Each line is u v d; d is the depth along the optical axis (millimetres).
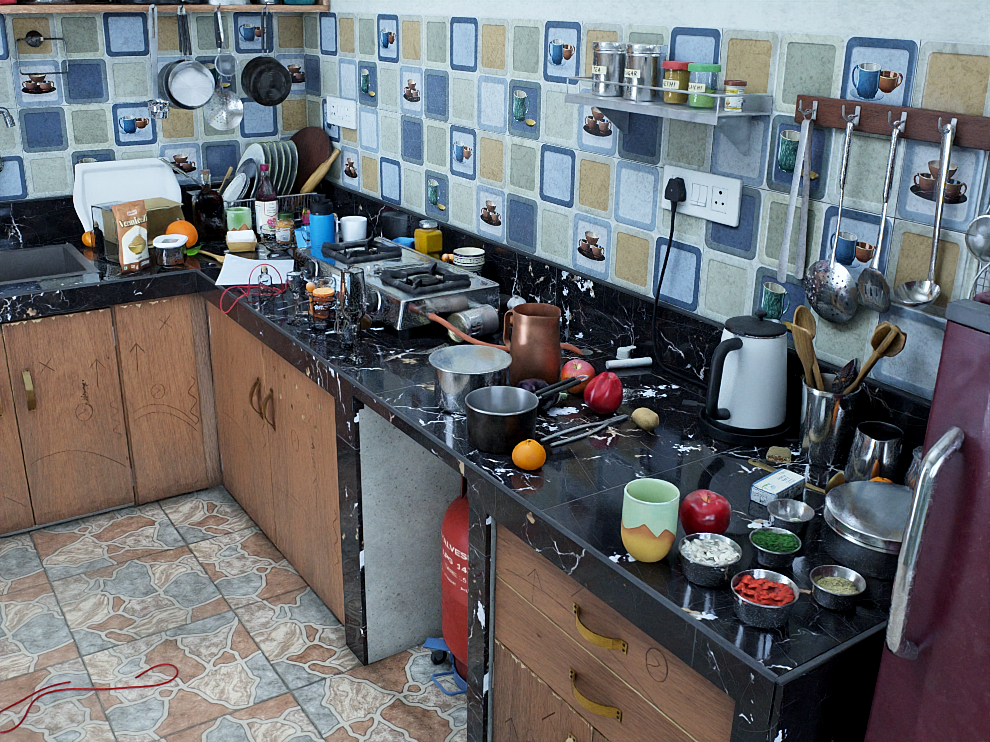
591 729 1645
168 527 3041
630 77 2043
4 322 2766
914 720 1135
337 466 2325
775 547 1460
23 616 2578
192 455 3209
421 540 2409
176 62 3226
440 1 2819
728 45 1955
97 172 3370
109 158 3383
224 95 3297
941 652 1086
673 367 2248
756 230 1985
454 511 2221
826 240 1844
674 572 1447
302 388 2483
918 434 1736
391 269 2648
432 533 2422
